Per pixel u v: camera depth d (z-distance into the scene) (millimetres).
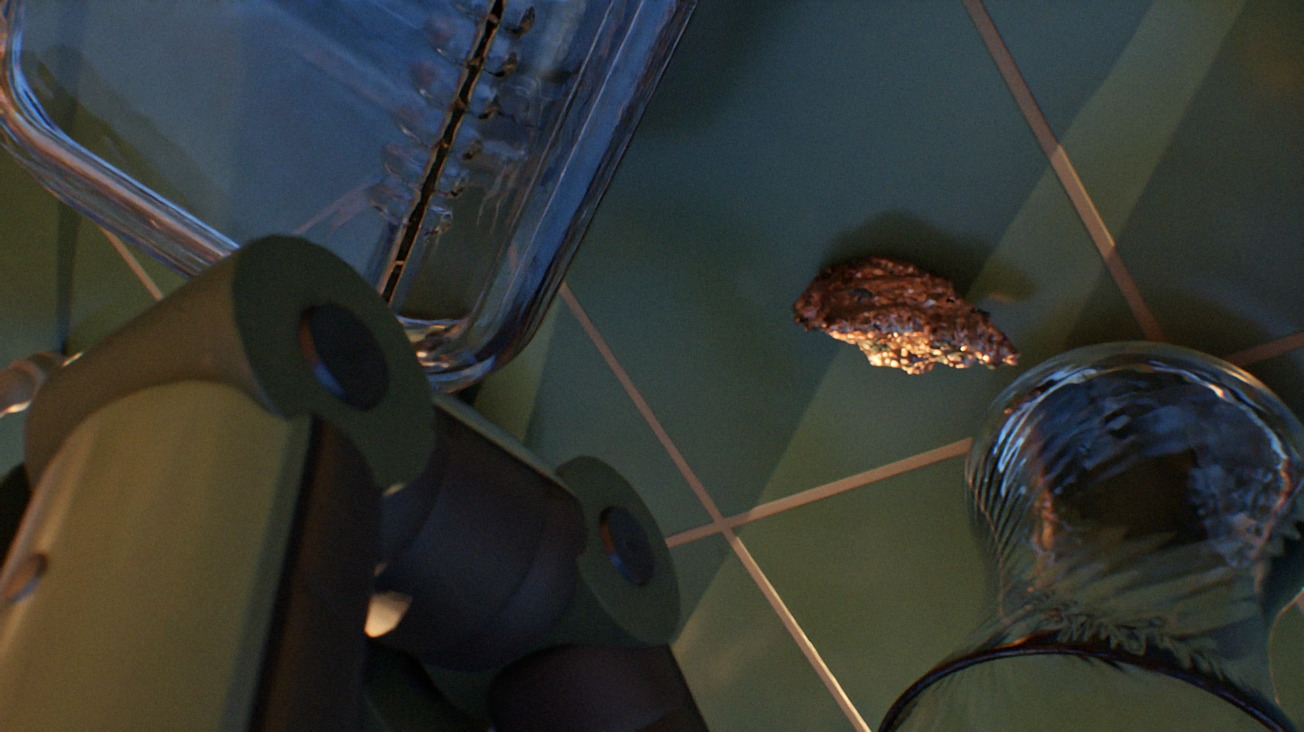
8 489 65
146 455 54
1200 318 226
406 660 80
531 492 73
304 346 61
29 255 323
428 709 80
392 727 78
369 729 78
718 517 286
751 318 258
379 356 65
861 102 228
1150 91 211
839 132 232
